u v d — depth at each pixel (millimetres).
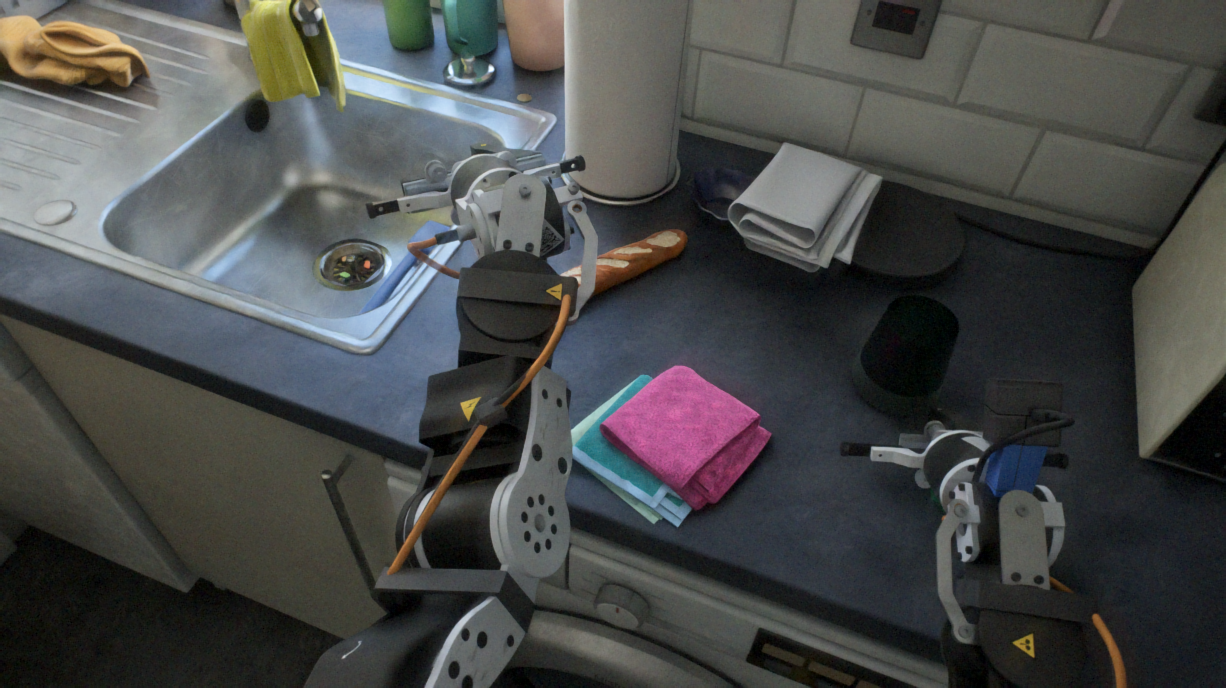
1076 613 503
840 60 1005
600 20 870
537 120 1160
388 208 639
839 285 961
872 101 1027
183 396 953
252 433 954
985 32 926
